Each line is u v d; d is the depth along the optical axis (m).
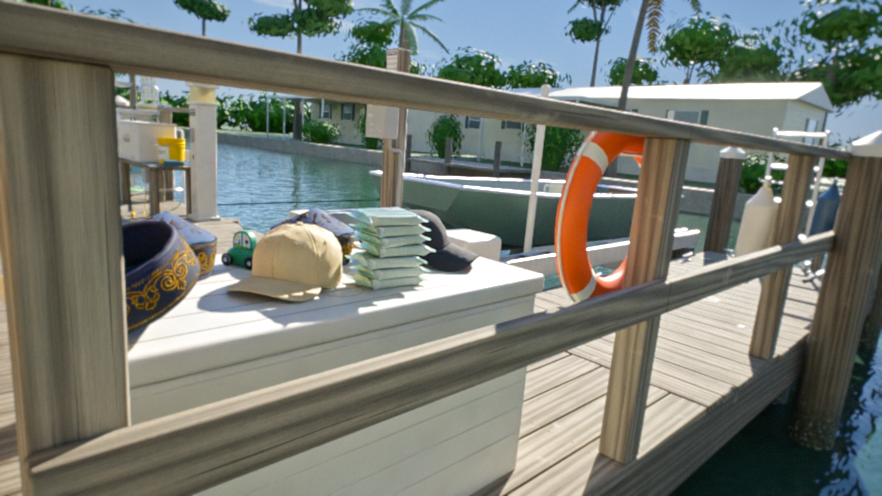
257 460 0.662
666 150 1.397
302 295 1.039
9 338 0.560
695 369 2.322
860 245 2.643
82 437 0.557
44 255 0.504
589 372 2.223
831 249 2.758
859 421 3.212
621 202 4.635
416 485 1.222
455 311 1.194
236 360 0.852
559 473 1.508
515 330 0.985
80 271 0.526
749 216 2.477
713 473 2.561
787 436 2.965
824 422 2.826
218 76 0.555
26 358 0.511
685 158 1.431
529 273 1.406
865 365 4.134
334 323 0.968
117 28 0.486
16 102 0.469
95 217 0.526
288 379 0.930
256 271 1.094
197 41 0.533
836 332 2.741
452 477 1.310
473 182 5.037
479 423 1.347
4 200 0.485
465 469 1.340
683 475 1.943
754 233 2.466
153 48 0.508
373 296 1.106
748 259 1.860
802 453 2.804
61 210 0.506
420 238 1.206
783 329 2.980
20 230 0.488
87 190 0.517
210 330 0.862
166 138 4.888
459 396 1.265
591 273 1.459
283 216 8.779
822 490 2.501
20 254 0.491
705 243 5.402
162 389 0.788
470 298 1.215
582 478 1.494
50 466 0.511
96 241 0.530
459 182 4.906
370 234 1.138
